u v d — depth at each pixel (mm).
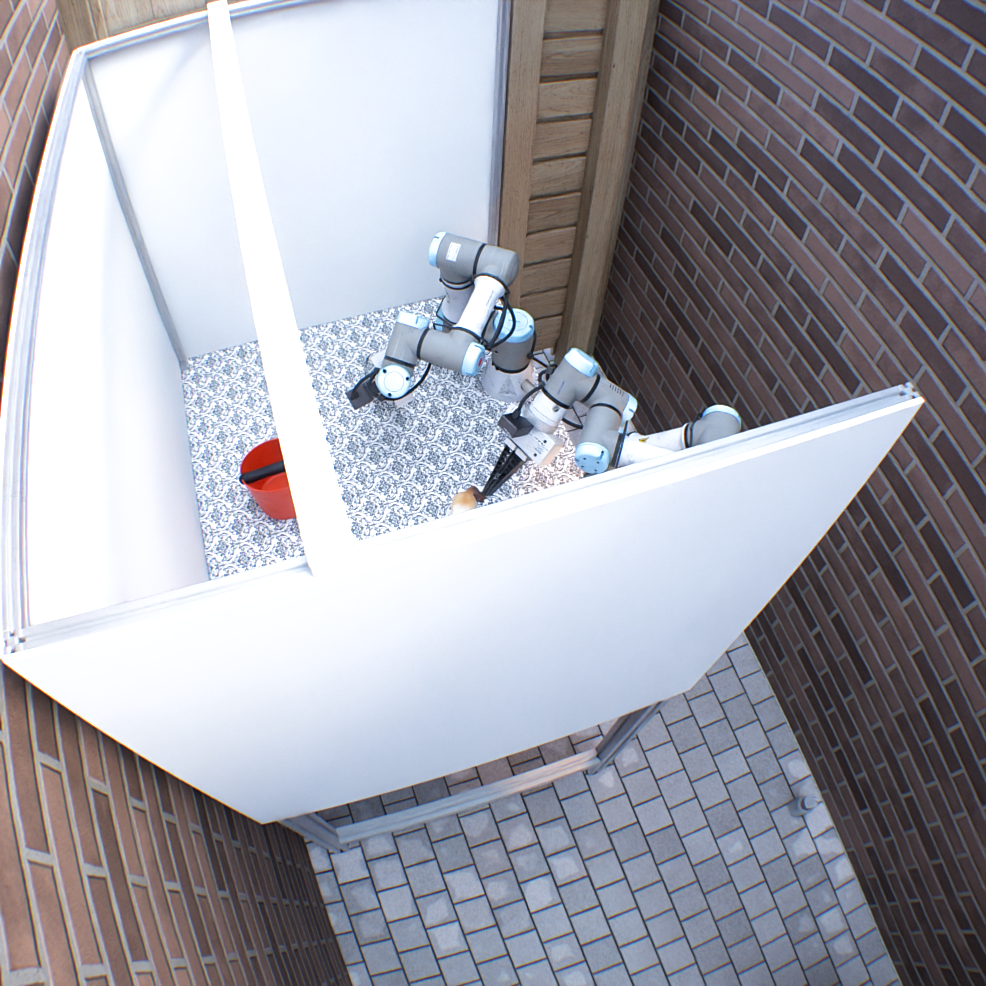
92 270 1079
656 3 1808
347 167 1555
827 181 1460
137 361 1309
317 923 1689
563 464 1681
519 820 2055
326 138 1477
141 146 1330
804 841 1982
